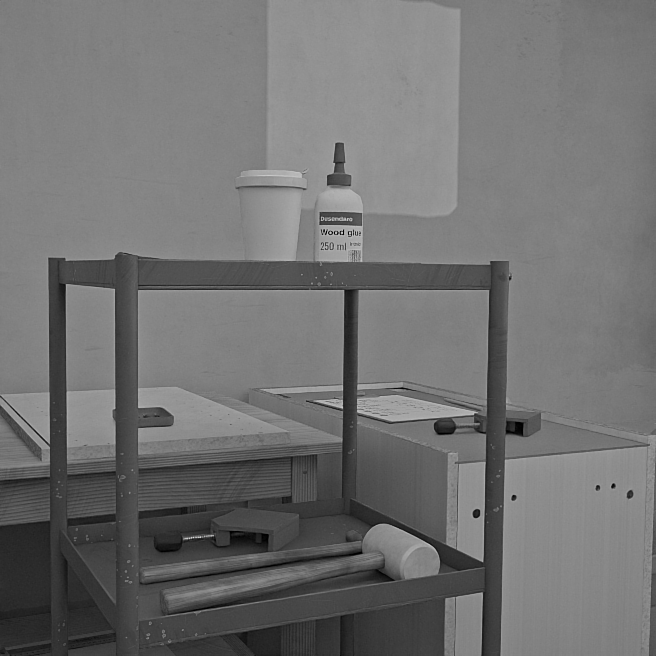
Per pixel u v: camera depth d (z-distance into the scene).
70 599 1.980
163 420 1.488
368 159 2.219
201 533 1.318
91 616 1.900
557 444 1.526
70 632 1.815
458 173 2.328
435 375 2.334
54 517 1.239
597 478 1.496
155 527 1.304
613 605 1.527
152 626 0.930
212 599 1.018
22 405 1.704
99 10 1.933
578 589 1.493
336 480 1.703
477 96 2.338
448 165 2.314
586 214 2.507
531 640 1.459
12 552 1.923
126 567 0.905
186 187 2.034
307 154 2.151
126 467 0.899
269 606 0.984
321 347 2.195
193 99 2.029
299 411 1.844
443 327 2.336
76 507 1.344
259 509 1.370
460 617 1.399
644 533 1.547
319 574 1.076
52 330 1.224
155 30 1.984
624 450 1.517
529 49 2.397
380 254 2.248
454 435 1.599
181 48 2.011
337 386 2.166
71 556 1.174
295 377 2.172
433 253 2.311
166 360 2.038
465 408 1.913
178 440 1.383
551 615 1.473
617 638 1.535
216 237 2.070
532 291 2.446
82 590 1.990
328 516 1.416
